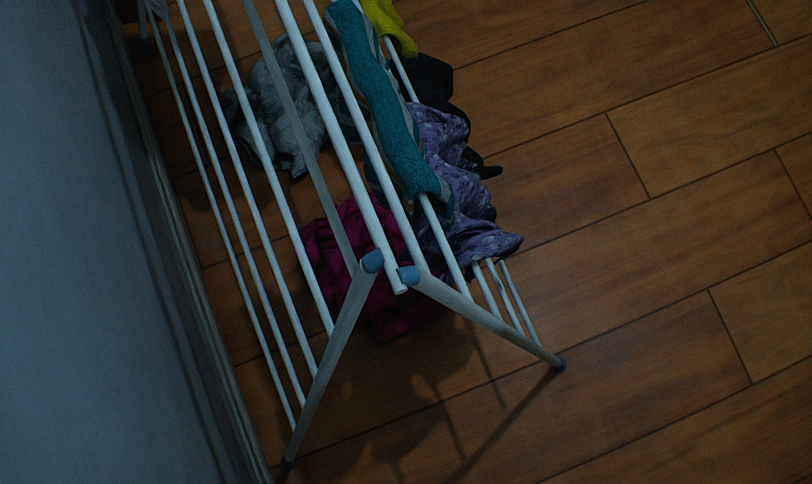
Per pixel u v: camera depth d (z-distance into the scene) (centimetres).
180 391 117.3
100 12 168.6
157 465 92.8
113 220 117.5
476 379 155.5
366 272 66.0
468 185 108.2
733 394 151.4
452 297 74.4
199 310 153.1
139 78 177.8
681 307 156.8
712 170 164.1
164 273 137.9
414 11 178.1
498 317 101.2
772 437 148.6
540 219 163.4
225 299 162.7
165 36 180.4
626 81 170.6
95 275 98.6
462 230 102.8
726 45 171.8
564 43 173.9
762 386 151.4
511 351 156.6
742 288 157.0
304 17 179.4
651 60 171.7
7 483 55.9
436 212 105.9
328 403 155.9
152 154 164.1
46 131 100.0
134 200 136.3
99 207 112.4
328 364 89.7
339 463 152.7
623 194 163.8
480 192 112.9
